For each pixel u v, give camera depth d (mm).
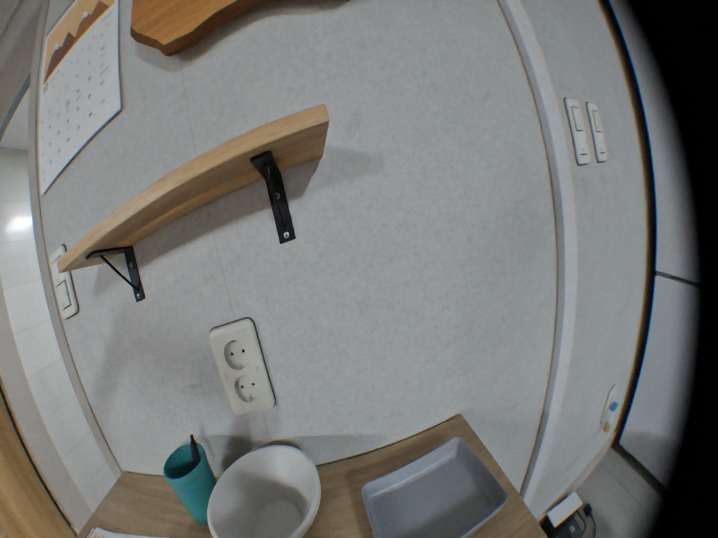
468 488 202
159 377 356
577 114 179
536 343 284
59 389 1057
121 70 271
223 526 232
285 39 251
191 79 270
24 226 925
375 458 322
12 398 517
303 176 284
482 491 186
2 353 512
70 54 259
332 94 261
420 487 242
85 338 365
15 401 529
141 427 384
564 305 245
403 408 326
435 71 236
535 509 363
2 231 744
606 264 225
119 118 286
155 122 285
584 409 290
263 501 303
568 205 214
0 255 729
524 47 180
